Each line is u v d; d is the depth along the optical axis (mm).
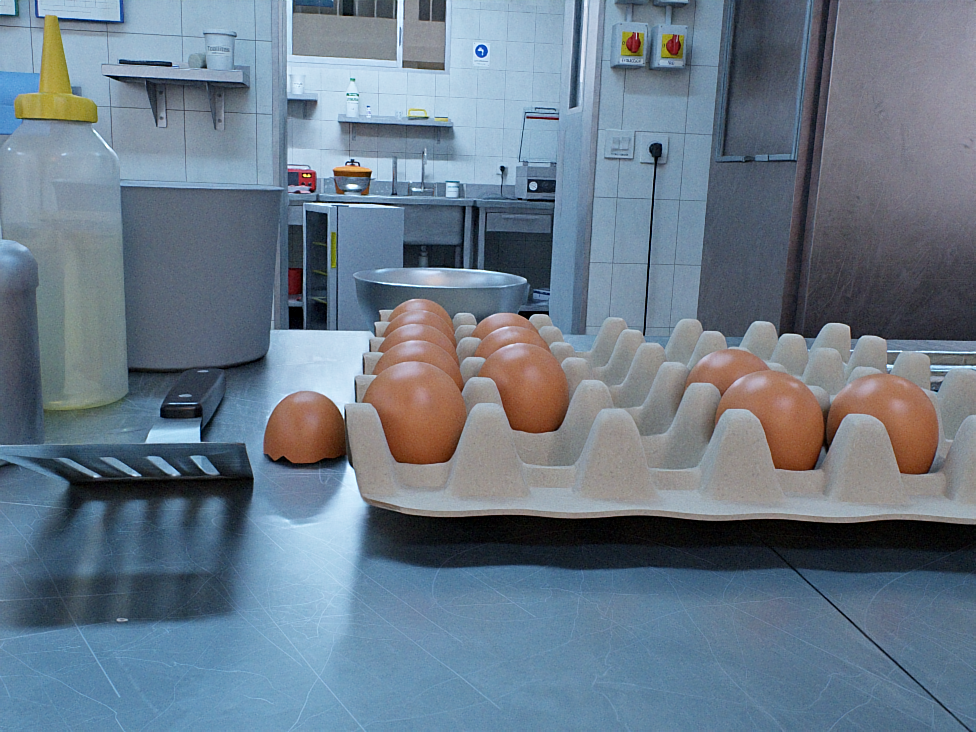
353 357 735
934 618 321
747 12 2574
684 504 370
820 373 543
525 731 246
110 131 2608
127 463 363
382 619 304
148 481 425
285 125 3151
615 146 2783
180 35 2579
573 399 435
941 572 360
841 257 2267
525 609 315
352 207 5200
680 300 2924
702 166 2844
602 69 2745
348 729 244
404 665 276
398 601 318
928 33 2179
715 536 388
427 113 6571
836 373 541
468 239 6116
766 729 251
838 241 2257
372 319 713
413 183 6628
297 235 6631
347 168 6243
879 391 403
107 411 547
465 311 685
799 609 323
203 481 431
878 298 2301
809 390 406
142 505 398
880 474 381
